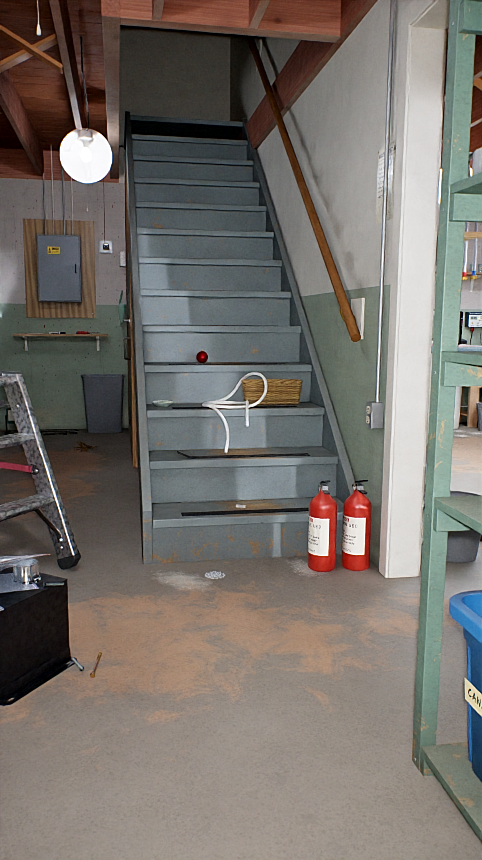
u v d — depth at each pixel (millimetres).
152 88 5924
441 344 1368
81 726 1664
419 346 2527
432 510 1420
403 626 2228
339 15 2970
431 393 1413
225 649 2061
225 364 3420
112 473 4432
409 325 2508
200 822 1348
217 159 4783
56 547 2713
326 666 1964
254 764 1526
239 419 3229
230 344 3631
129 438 5761
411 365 2533
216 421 3211
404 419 2560
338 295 2905
